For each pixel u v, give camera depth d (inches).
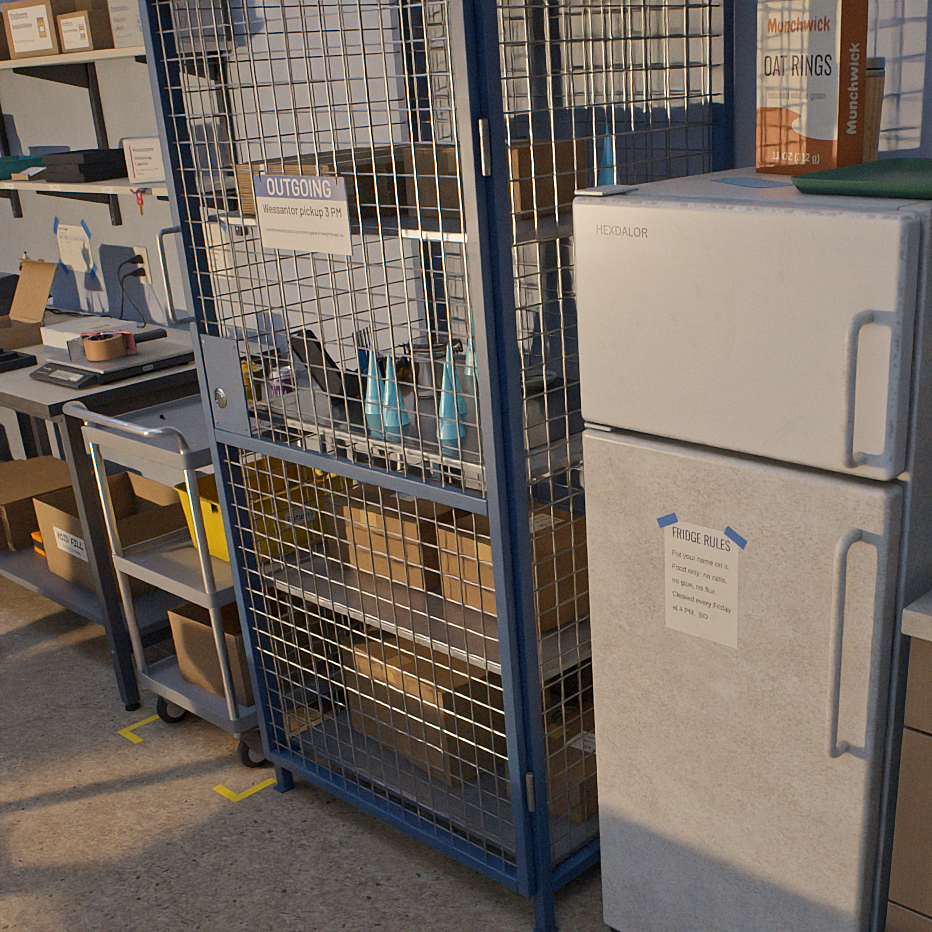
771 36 75.58
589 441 78.09
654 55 92.63
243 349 136.20
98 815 117.02
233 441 101.53
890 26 79.99
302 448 96.25
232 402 99.86
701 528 74.52
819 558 69.58
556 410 98.09
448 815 105.32
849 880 76.71
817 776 75.44
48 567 151.49
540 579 96.27
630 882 91.19
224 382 99.61
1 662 148.45
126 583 124.95
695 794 83.19
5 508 154.89
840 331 63.56
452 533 101.37
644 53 91.43
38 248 167.05
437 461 89.19
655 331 71.51
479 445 82.12
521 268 109.45
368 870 107.55
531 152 83.00
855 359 61.72
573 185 87.63
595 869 106.38
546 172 84.80
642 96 94.67
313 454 94.71
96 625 157.18
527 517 83.96
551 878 97.11
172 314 97.67
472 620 100.85
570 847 99.12
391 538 106.26
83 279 161.70
